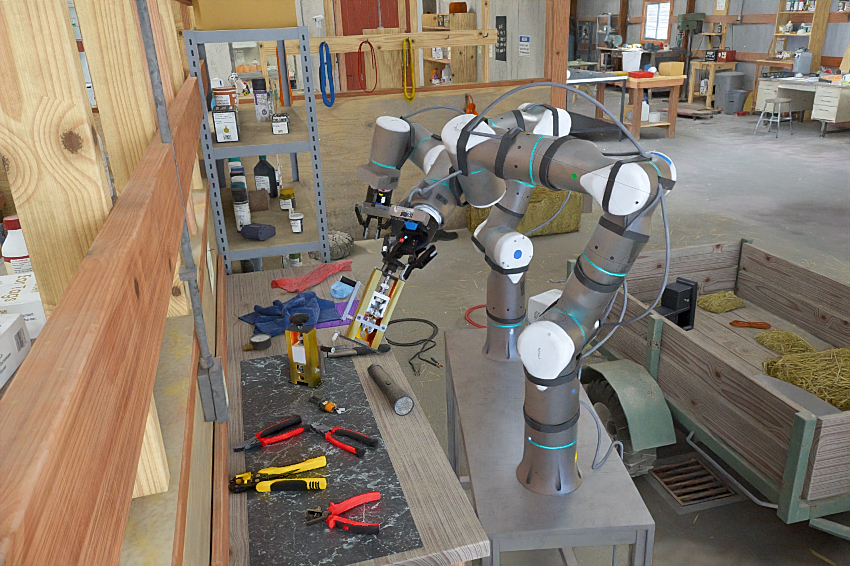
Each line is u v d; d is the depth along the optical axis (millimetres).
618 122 1306
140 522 865
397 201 5999
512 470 1708
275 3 2684
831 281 3032
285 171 5654
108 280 571
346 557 1282
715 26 12932
